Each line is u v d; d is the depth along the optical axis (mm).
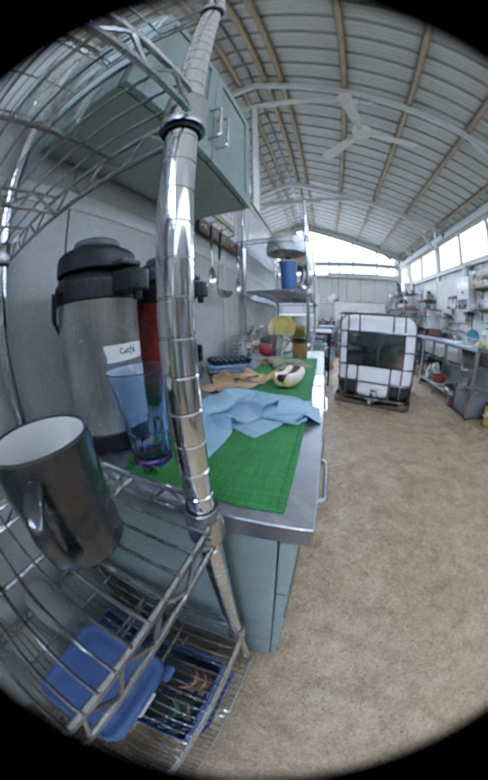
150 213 604
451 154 1260
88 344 284
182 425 151
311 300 2153
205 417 431
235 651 239
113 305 296
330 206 4520
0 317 232
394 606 583
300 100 1245
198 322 1010
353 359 2790
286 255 1728
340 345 2889
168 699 143
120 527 144
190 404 150
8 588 59
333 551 947
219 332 1230
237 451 350
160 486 214
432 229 3242
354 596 684
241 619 329
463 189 1779
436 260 3451
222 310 1244
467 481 1217
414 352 2436
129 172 395
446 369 3532
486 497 1005
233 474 294
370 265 6091
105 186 405
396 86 710
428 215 3024
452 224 2845
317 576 818
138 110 192
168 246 119
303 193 4275
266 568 241
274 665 424
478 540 735
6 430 279
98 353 294
